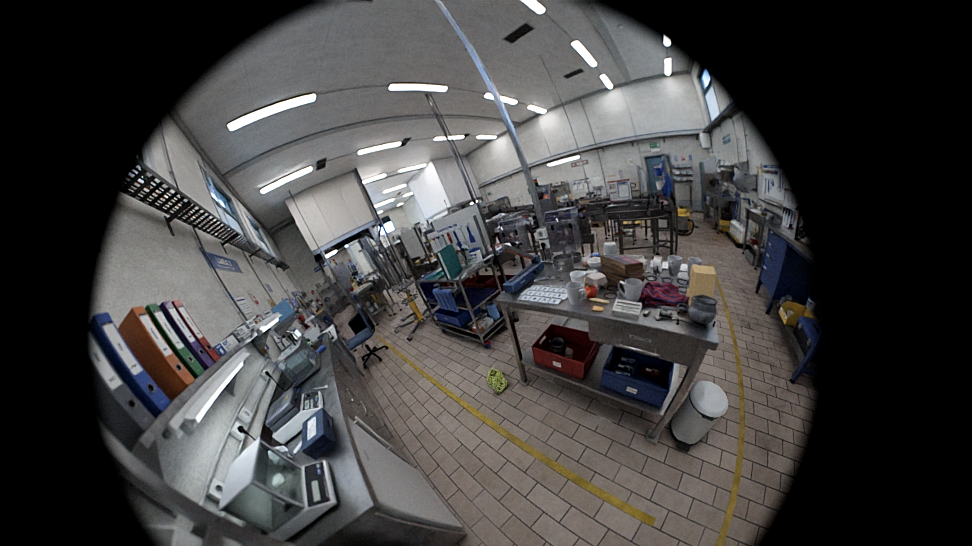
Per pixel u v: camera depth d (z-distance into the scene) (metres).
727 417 0.581
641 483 0.700
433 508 0.835
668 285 0.660
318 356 1.590
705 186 2.160
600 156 4.862
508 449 1.275
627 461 0.841
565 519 0.765
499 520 0.903
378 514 0.460
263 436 0.804
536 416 1.395
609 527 0.617
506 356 2.070
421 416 1.840
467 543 0.838
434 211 10.607
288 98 1.281
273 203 4.227
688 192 3.241
